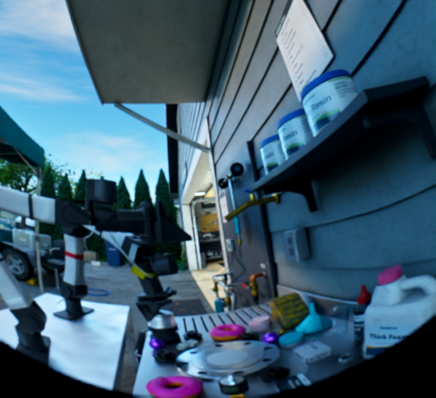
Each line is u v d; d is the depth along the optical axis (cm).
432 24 28.3
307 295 42.5
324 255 45.5
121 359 16.0
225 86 161.5
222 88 170.6
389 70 38.6
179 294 256.9
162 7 152.5
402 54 35.4
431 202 21.7
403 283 12.8
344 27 53.2
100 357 13.5
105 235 55.9
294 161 41.3
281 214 75.9
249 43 118.9
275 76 91.3
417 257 17.8
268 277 69.6
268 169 58.2
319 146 35.2
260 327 32.8
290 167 43.5
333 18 57.9
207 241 627.0
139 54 180.8
